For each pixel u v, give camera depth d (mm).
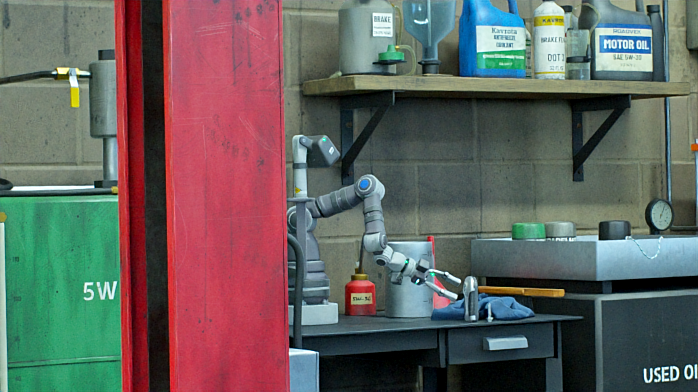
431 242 4794
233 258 2649
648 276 4820
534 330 4624
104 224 3975
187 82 2612
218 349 2635
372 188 4518
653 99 5691
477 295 4531
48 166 4643
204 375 2623
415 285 4750
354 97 5032
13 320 3864
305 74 5036
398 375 5188
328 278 5070
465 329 4513
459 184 5304
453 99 5295
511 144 5403
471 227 5325
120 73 2736
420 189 5232
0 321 3821
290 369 2732
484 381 5099
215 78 2636
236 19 2654
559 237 5181
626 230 5239
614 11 5300
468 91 5000
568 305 4788
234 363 2648
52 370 3909
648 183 5678
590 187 5557
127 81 2754
